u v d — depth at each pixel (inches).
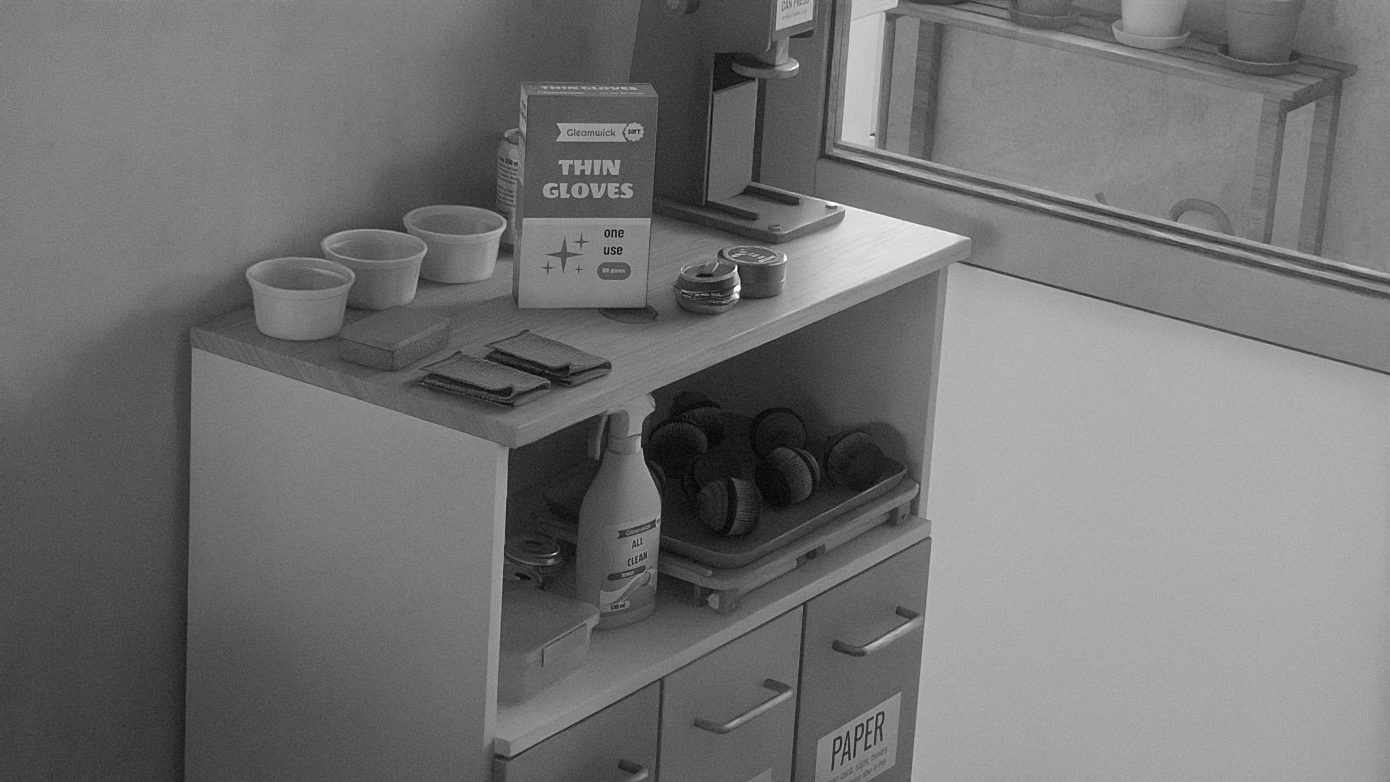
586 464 167.24
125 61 137.25
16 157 133.79
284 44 144.43
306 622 143.59
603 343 143.97
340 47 147.28
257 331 142.87
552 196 145.81
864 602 160.18
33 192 134.95
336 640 142.91
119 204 138.88
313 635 143.55
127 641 145.53
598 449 147.60
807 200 161.62
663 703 148.54
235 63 142.32
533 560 153.01
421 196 154.01
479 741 139.93
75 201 136.88
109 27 136.11
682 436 159.87
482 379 137.77
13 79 132.71
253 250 145.93
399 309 142.65
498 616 138.55
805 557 157.46
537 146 144.98
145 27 137.69
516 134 153.47
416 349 140.40
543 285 147.02
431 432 137.44
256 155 144.67
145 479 143.99
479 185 157.15
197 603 146.77
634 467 148.94
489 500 136.63
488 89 156.01
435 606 139.51
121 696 146.07
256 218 145.60
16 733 141.53
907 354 162.01
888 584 161.57
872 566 160.26
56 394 138.62
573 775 144.25
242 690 146.54
